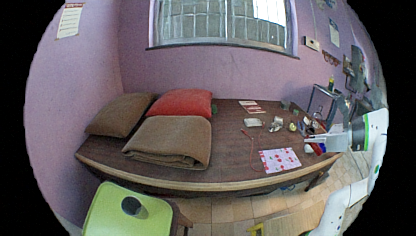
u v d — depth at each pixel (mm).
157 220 261
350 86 905
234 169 470
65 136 357
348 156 774
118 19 687
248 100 1107
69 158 358
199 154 446
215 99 1112
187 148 440
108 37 665
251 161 502
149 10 702
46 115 186
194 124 580
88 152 461
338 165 751
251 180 414
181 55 948
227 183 411
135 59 941
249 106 975
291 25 791
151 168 461
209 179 431
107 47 702
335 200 166
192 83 1074
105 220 185
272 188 490
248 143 608
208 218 638
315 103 1128
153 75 1030
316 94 1067
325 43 717
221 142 621
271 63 954
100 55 645
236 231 525
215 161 512
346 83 902
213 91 1110
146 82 1061
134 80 1045
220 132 694
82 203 314
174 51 928
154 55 937
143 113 804
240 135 667
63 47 218
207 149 500
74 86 435
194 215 659
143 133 536
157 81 1060
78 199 294
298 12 615
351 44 494
